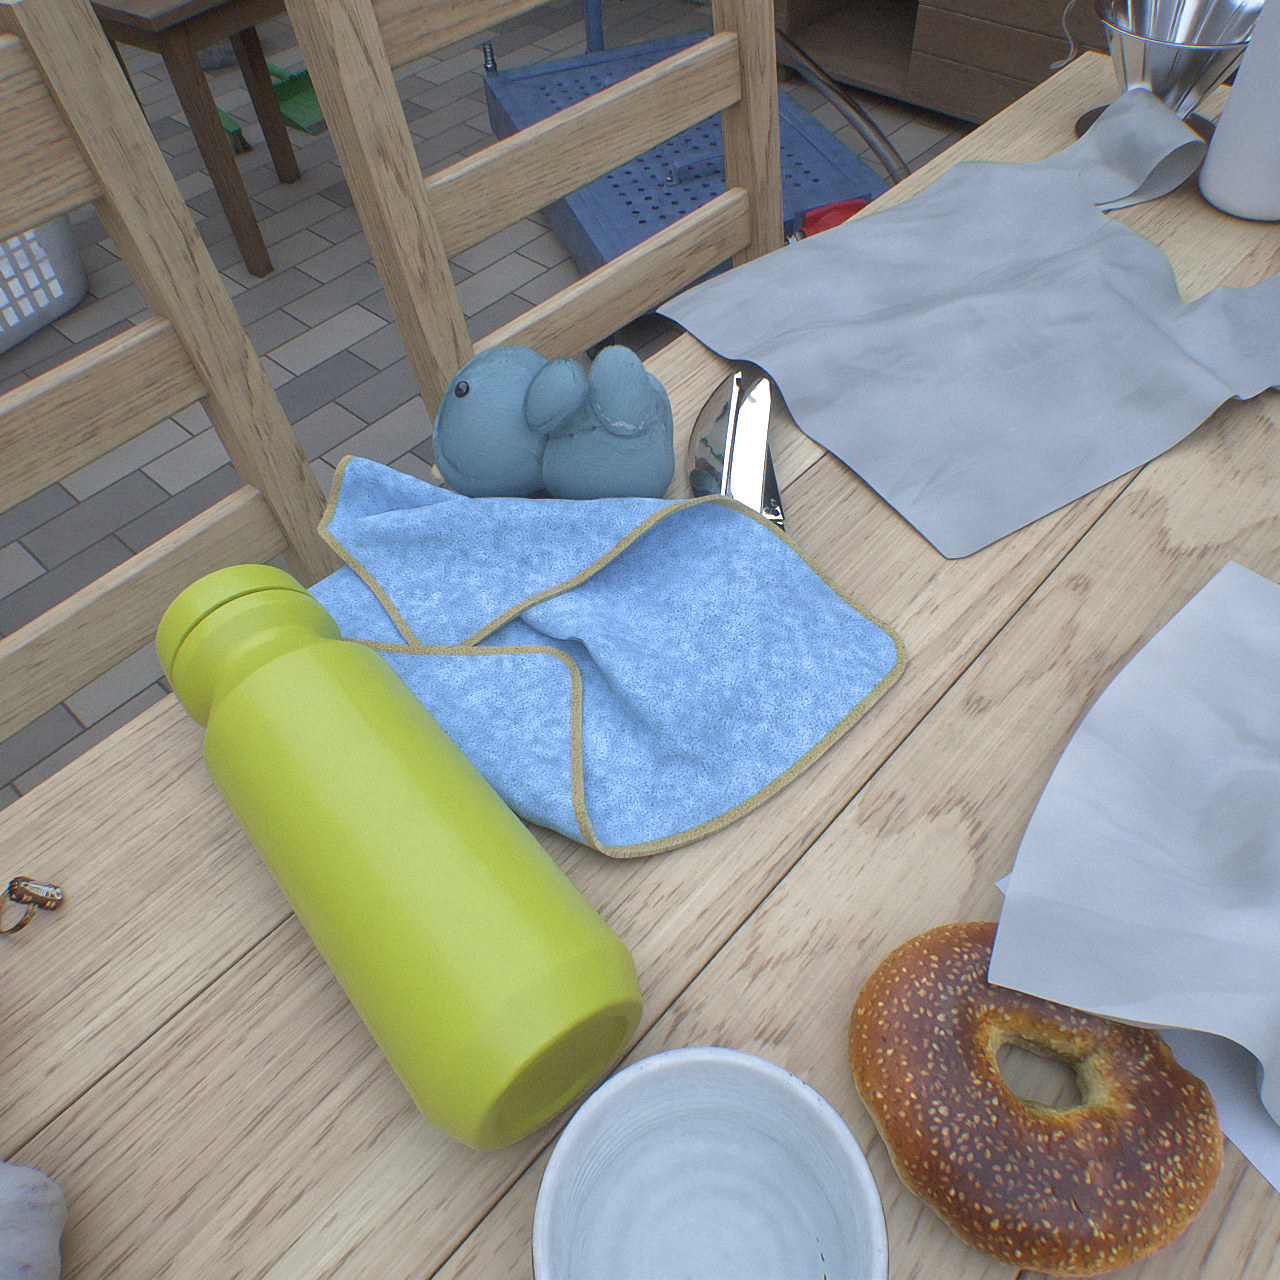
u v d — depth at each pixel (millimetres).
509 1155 309
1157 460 491
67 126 490
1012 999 305
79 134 487
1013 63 2030
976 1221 273
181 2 1628
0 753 1294
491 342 742
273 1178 308
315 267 2005
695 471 492
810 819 377
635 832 373
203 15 1688
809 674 408
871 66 2324
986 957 311
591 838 360
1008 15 1981
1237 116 591
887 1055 296
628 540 436
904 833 371
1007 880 357
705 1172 295
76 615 593
